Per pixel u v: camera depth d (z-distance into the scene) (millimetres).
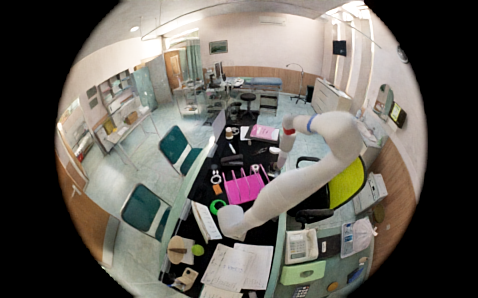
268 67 3594
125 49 1691
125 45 1589
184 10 1324
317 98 2908
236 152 1036
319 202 920
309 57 2968
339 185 813
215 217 635
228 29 2841
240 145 1098
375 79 881
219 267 391
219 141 1147
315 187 229
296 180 249
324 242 433
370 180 883
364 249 240
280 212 262
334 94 1953
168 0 640
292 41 2759
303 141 2232
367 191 886
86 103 1001
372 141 1047
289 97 3981
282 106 3387
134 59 2303
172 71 4134
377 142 998
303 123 363
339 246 369
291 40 2743
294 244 462
